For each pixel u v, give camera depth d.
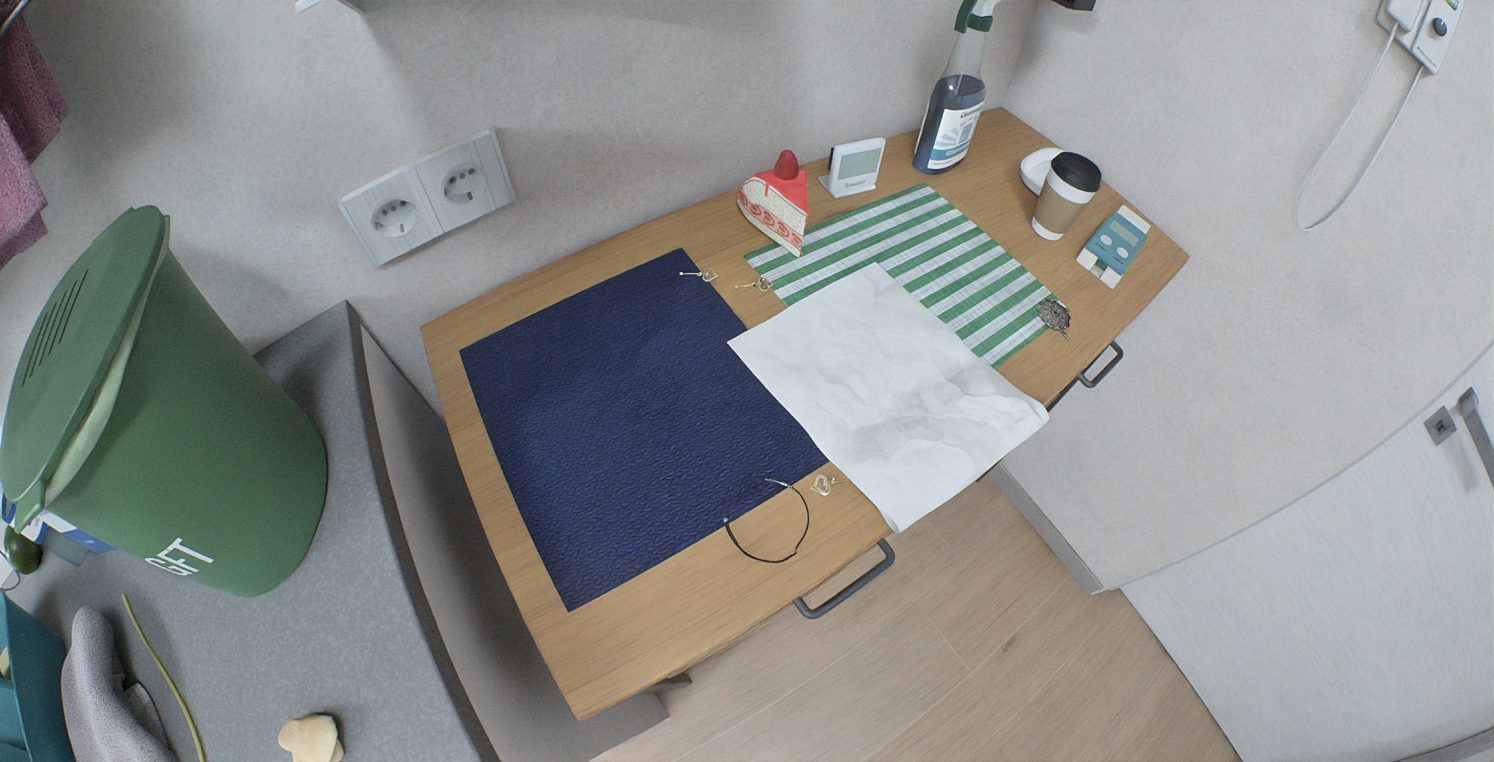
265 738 0.191
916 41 0.601
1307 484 0.538
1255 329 0.573
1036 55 0.708
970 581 1.166
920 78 0.662
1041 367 0.489
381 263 0.408
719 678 1.027
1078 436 1.007
